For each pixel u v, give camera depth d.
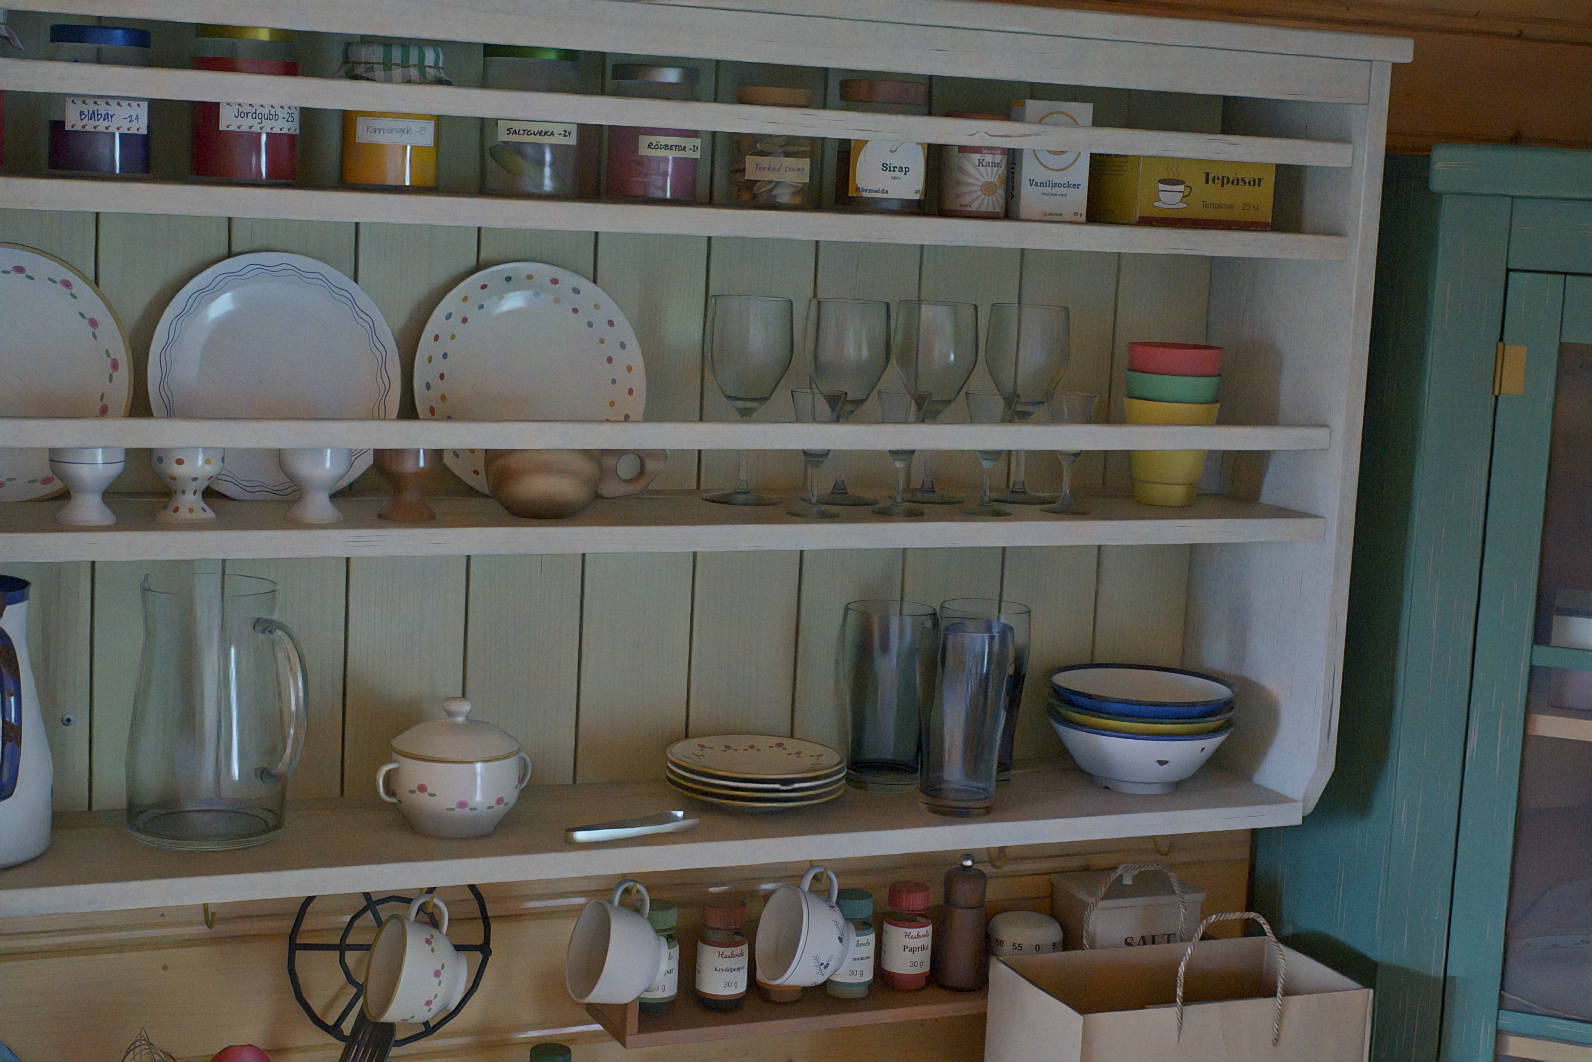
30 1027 1.927
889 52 1.860
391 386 1.928
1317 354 2.107
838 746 2.161
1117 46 1.938
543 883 2.084
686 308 2.046
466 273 1.966
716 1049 2.172
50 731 1.887
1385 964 2.194
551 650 2.041
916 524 1.941
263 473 1.892
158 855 1.797
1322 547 2.104
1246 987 2.228
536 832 1.910
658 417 2.050
